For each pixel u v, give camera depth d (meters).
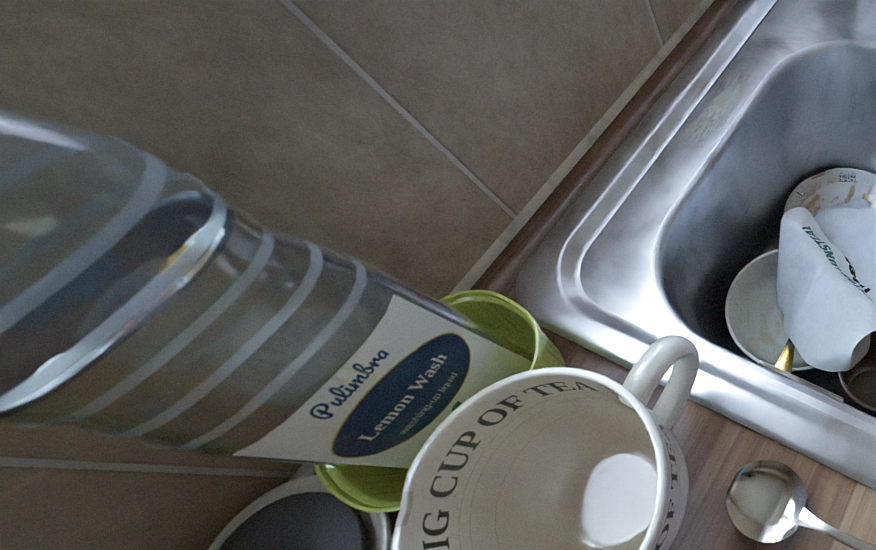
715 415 0.263
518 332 0.275
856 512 0.243
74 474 0.175
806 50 0.384
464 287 0.294
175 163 0.167
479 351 0.218
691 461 0.254
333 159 0.209
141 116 0.156
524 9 0.260
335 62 0.196
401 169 0.236
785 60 0.380
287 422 0.156
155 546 0.207
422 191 0.249
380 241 0.240
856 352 0.335
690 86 0.358
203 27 0.161
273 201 0.196
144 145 0.159
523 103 0.282
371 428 0.184
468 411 0.181
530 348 0.276
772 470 0.244
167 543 0.210
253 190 0.189
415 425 0.201
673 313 0.293
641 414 0.177
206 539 0.223
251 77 0.176
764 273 0.448
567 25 0.288
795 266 0.393
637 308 0.294
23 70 0.134
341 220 0.221
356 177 0.219
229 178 0.181
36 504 0.170
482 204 0.285
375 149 0.222
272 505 0.222
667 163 0.339
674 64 0.372
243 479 0.227
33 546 0.173
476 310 0.254
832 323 0.339
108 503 0.187
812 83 0.412
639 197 0.327
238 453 0.152
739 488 0.240
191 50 0.160
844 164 0.509
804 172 0.501
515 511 0.217
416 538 0.168
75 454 0.174
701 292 0.397
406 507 0.167
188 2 0.156
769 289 0.457
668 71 0.369
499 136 0.277
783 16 0.400
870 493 0.247
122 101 0.152
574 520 0.236
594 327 0.280
